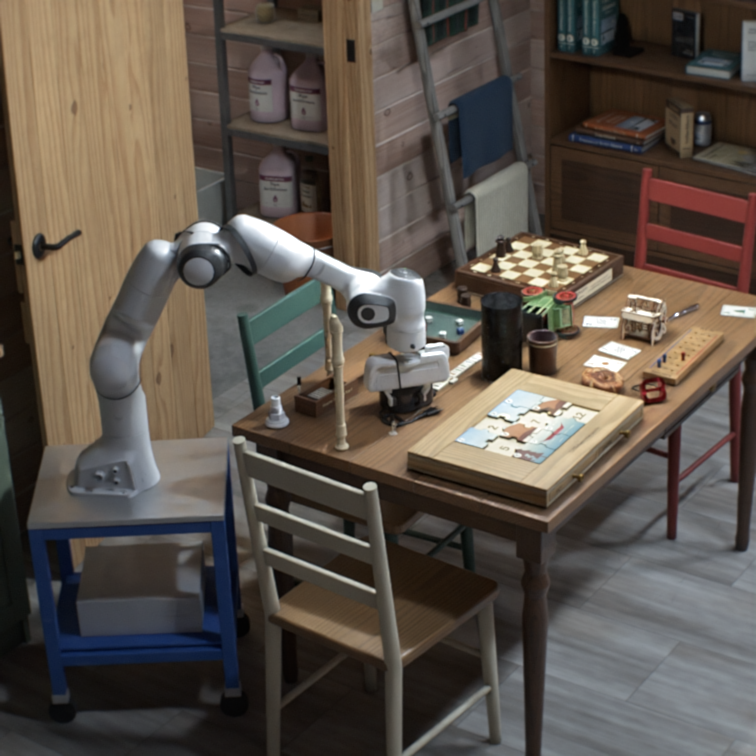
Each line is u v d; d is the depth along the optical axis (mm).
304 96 6826
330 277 4283
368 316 4193
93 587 4497
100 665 4753
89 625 4468
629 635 4800
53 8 4629
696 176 6609
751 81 6396
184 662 4758
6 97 4497
